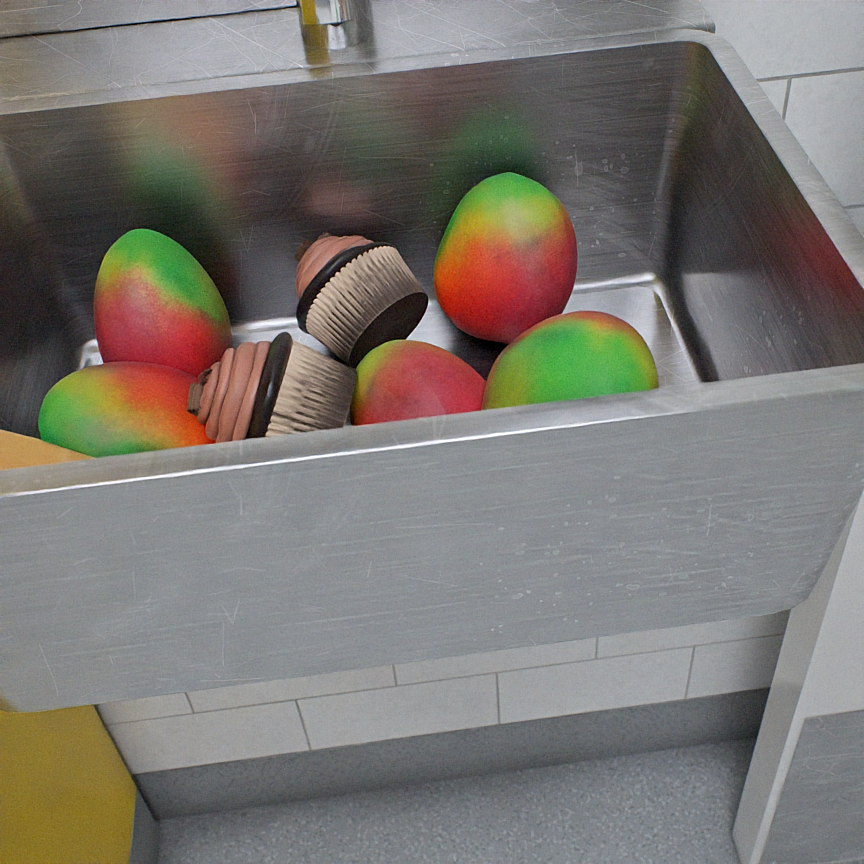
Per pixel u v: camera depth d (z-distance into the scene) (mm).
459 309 547
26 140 521
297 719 1079
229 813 1186
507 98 535
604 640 1047
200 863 1148
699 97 534
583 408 343
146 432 451
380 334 544
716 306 528
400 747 1139
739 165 488
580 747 1183
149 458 339
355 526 365
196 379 489
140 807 1109
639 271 606
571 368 373
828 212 413
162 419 456
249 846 1158
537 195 521
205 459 337
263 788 1164
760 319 474
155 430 453
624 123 550
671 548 399
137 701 1025
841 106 675
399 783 1191
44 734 867
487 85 529
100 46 557
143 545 358
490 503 364
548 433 341
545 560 394
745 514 388
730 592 427
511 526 376
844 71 659
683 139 554
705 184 534
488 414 344
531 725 1139
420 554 382
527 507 369
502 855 1135
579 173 564
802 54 648
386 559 381
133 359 504
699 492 374
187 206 551
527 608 418
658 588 418
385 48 536
